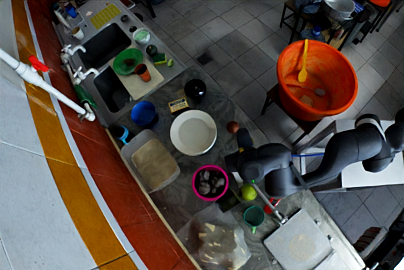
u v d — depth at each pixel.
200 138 1.079
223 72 2.237
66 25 1.533
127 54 1.340
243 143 0.813
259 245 0.921
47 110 0.659
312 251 0.850
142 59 1.288
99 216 0.552
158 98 1.224
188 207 1.024
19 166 0.375
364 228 1.565
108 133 1.198
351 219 1.617
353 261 0.810
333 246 0.838
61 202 0.439
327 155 0.619
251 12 2.449
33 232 0.303
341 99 1.373
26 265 0.243
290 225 0.906
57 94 0.732
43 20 1.346
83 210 0.502
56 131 0.637
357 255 0.814
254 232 0.873
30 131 0.490
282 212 0.950
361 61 2.046
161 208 1.041
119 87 1.576
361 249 1.121
